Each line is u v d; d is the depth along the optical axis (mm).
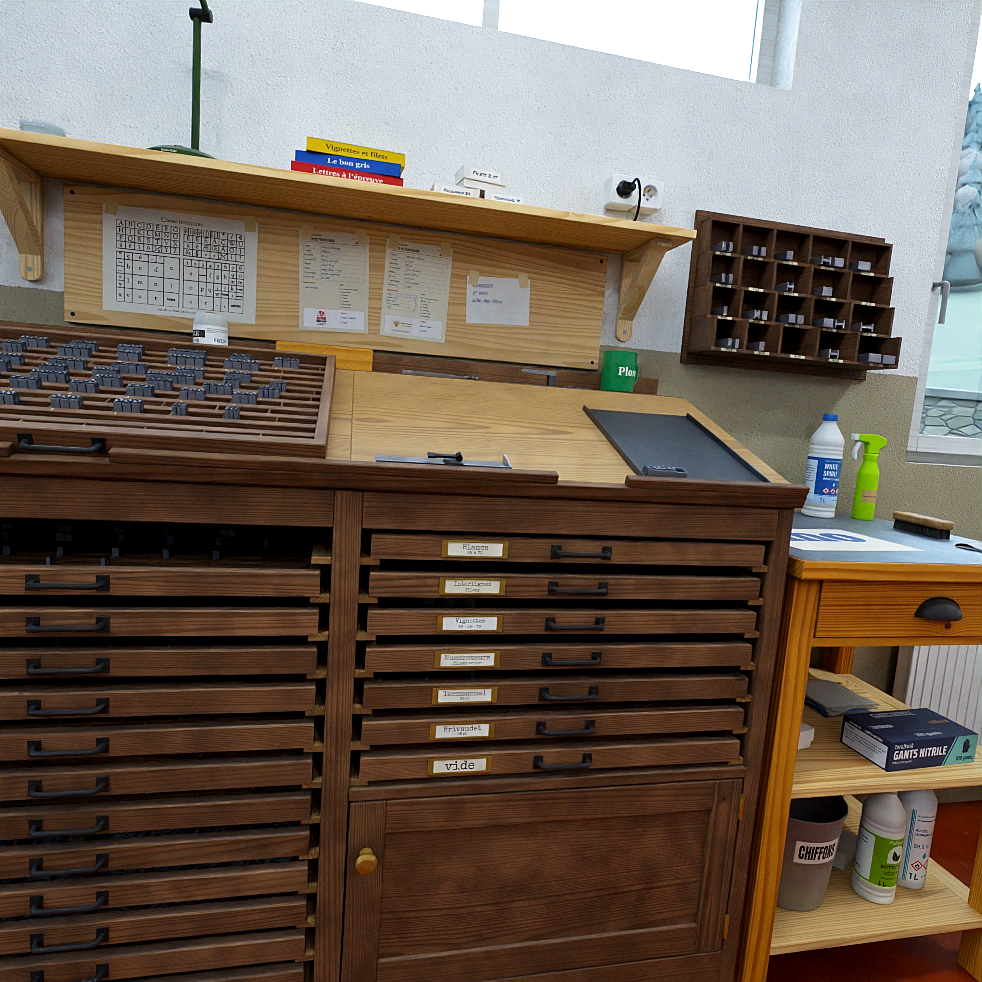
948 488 1874
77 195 1301
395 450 1000
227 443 871
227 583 912
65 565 879
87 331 1325
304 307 1420
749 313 1577
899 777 1270
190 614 907
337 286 1429
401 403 1187
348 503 930
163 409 977
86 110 1298
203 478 871
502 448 1067
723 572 1177
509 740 1121
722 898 1165
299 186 1236
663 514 1039
